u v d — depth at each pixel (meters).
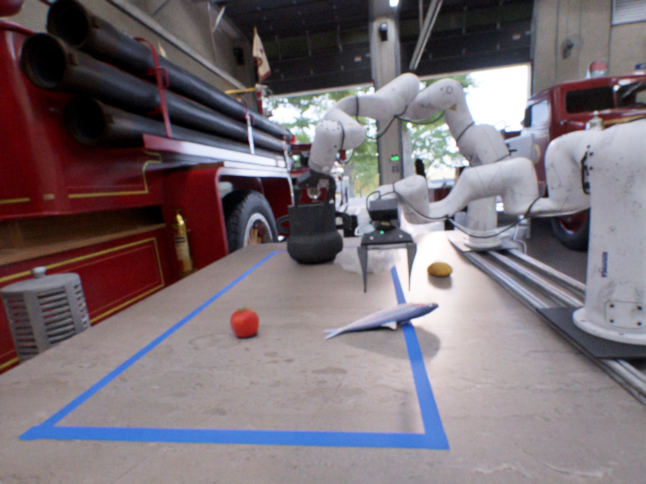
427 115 1.135
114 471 0.375
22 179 1.151
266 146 3.166
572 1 10.568
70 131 1.204
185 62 8.770
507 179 0.827
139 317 0.859
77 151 1.279
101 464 0.386
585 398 0.423
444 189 10.417
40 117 1.148
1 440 0.442
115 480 0.362
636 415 0.388
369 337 0.638
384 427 0.404
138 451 0.401
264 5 9.591
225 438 0.409
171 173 1.809
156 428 0.438
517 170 0.821
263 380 0.526
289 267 1.248
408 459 0.356
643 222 0.465
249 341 0.667
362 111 1.038
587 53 10.799
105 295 1.392
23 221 1.226
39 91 1.146
